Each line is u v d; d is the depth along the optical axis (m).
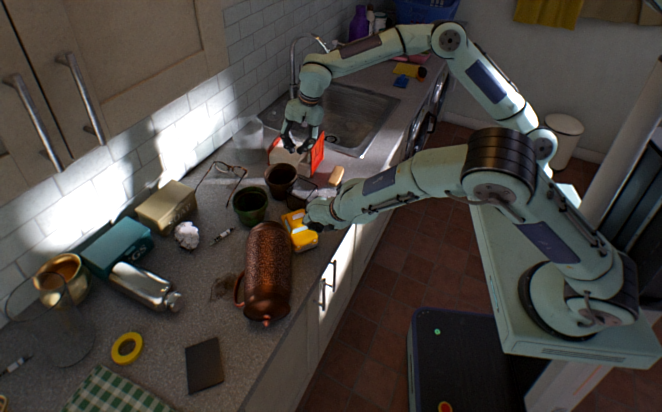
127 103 0.693
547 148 1.040
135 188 1.179
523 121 1.033
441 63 2.185
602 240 0.617
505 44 2.746
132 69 0.692
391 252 2.166
